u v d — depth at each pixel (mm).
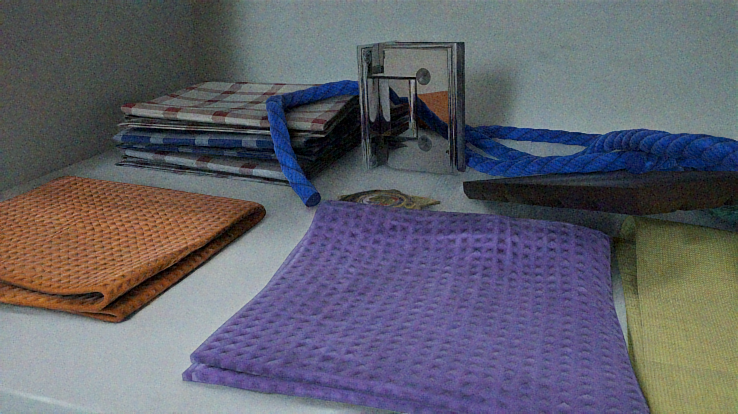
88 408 218
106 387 229
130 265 291
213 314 279
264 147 448
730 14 509
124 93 552
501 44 567
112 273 282
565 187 297
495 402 204
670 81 537
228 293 298
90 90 511
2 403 229
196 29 643
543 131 565
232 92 558
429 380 215
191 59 647
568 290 273
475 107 590
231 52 641
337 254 310
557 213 393
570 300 267
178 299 292
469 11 565
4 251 314
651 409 210
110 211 368
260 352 230
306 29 612
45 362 243
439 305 267
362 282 286
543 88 568
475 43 573
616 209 263
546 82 566
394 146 476
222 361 225
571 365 224
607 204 267
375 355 229
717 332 255
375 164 483
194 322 273
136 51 562
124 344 256
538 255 298
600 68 550
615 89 552
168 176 468
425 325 251
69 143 494
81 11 491
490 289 280
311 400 224
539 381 214
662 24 526
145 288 288
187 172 471
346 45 606
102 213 365
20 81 442
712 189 255
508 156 486
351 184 453
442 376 217
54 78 472
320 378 216
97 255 310
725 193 256
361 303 268
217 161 462
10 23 428
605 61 547
